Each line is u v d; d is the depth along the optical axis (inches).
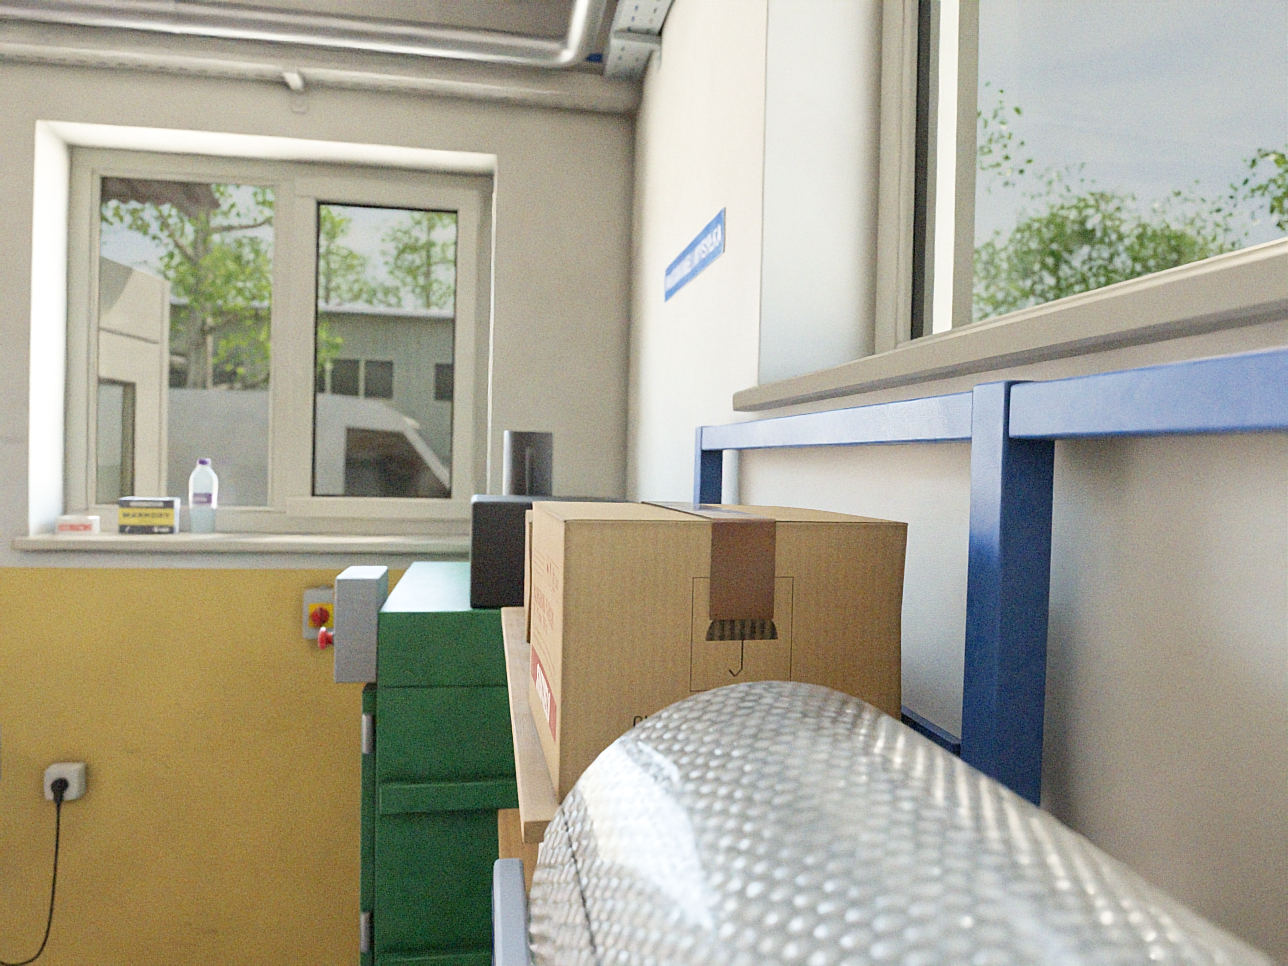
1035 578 22.01
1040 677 22.12
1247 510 17.36
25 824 86.23
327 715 91.43
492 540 60.68
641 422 87.57
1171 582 19.32
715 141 60.49
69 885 87.14
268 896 90.79
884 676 24.49
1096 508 21.82
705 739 16.59
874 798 12.78
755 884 11.50
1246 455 17.41
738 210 54.50
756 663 23.58
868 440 29.75
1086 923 9.19
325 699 91.35
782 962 9.85
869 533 24.24
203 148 92.22
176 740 88.72
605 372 95.88
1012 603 21.91
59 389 91.14
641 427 87.51
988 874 10.35
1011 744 22.02
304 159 95.31
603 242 95.45
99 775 87.43
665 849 13.67
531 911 18.03
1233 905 17.38
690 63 68.76
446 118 92.00
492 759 60.31
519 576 61.10
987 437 22.48
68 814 86.97
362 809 59.54
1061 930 9.06
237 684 89.69
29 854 86.37
